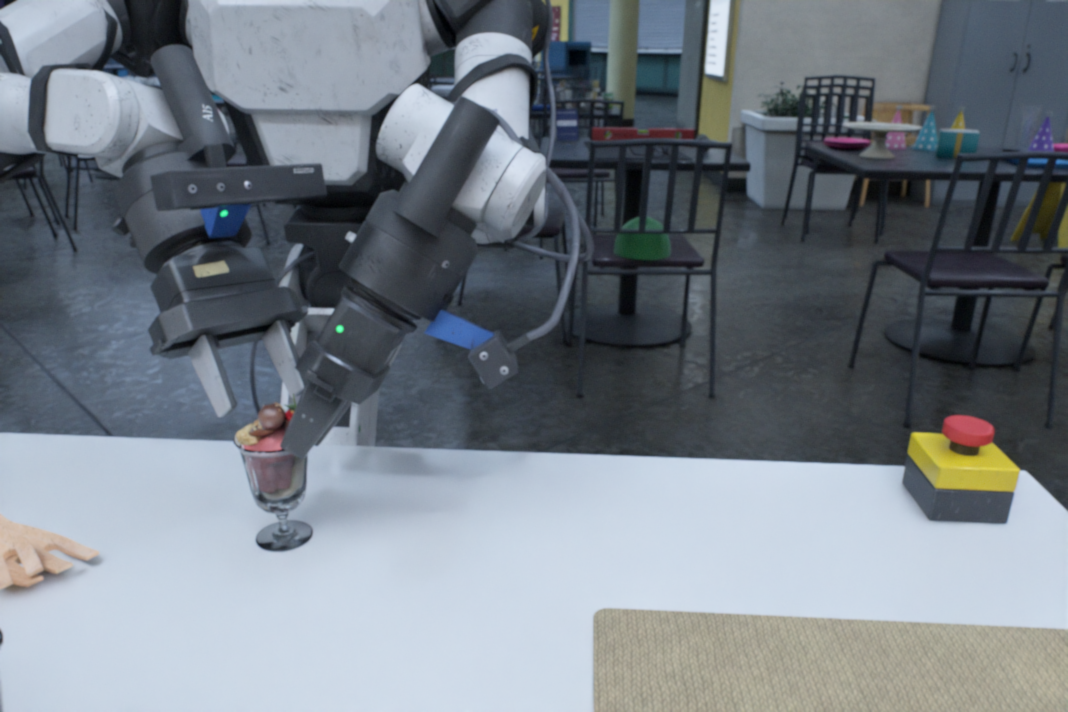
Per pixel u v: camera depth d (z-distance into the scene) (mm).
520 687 530
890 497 762
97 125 644
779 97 6582
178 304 626
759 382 2958
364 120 995
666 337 3347
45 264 4365
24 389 2809
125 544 674
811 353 3247
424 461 815
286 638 571
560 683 534
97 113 643
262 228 5278
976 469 704
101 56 936
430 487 767
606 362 3124
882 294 4045
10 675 534
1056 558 673
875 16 6349
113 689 524
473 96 918
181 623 584
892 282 4257
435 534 694
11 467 792
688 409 2729
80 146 654
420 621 589
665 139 2505
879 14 6343
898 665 548
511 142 630
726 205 6274
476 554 668
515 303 3821
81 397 2753
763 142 5977
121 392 2797
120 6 940
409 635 575
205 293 643
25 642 563
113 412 2646
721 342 3354
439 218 590
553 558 664
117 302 3752
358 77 954
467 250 629
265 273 684
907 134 6549
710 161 2937
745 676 537
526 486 772
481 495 755
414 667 546
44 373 2946
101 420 2589
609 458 826
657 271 2750
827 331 3503
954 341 3285
